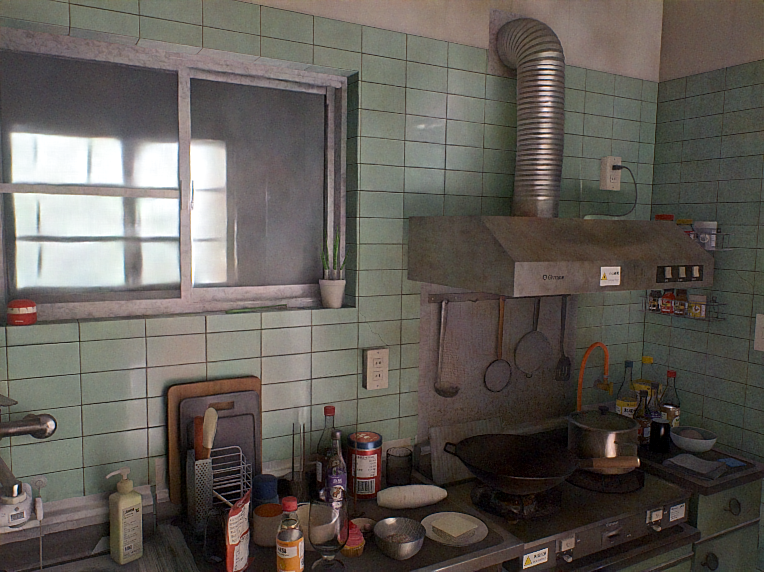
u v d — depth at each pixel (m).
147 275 1.644
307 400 1.812
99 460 1.548
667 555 1.872
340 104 1.866
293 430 1.731
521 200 1.946
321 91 1.876
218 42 1.594
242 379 1.666
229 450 1.638
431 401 2.029
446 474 2.005
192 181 1.697
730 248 2.191
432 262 1.811
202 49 1.590
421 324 1.979
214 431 1.495
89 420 1.528
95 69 1.539
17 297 1.503
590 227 1.773
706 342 2.282
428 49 1.901
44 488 1.493
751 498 2.071
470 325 2.079
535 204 1.918
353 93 1.825
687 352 2.351
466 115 1.993
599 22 2.241
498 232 1.582
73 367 1.499
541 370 2.176
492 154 2.059
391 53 1.840
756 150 2.101
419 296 1.969
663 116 2.408
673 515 1.896
